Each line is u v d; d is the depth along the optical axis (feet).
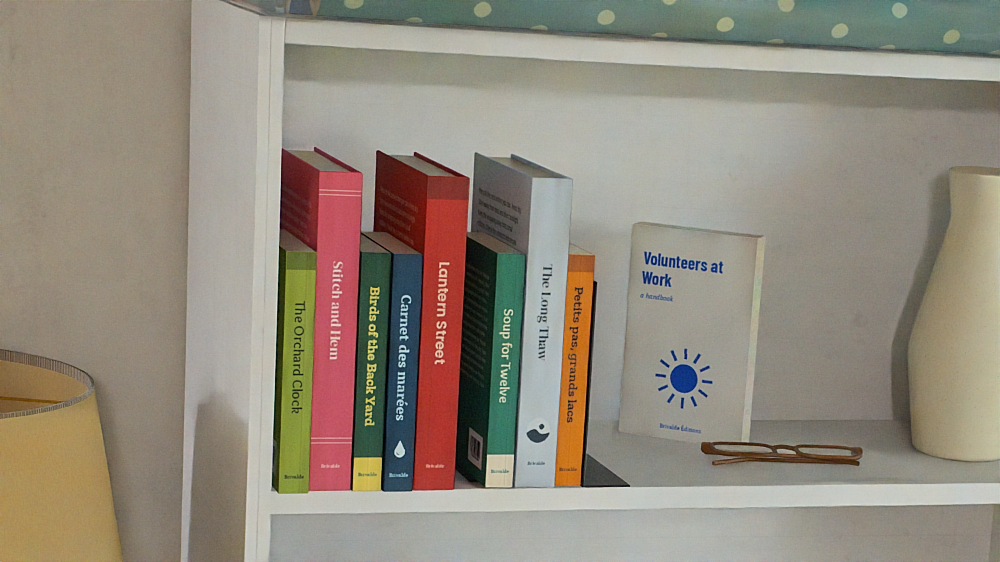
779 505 6.497
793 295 7.261
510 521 7.128
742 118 7.073
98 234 6.657
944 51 6.308
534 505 6.259
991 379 6.840
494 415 6.146
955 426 6.892
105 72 6.564
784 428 7.210
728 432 6.884
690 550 7.347
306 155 6.246
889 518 7.552
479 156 6.455
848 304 7.329
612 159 6.969
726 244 6.778
